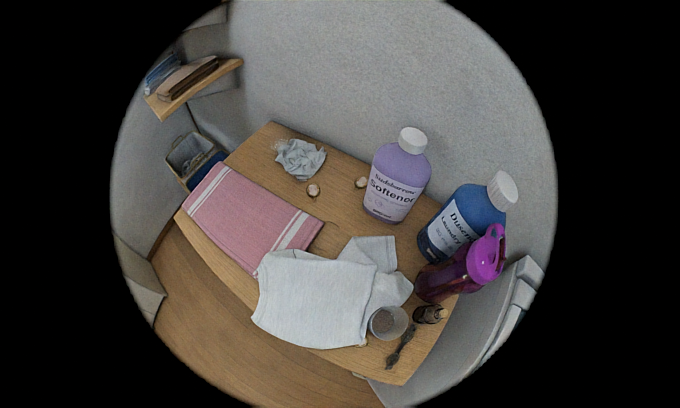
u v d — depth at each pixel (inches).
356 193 18.51
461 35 6.11
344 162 20.41
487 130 10.08
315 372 33.60
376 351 11.34
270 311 12.77
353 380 32.14
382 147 12.27
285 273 13.79
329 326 12.08
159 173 41.00
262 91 20.77
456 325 16.86
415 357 10.67
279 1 9.32
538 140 6.58
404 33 8.58
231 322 39.30
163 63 16.67
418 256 15.39
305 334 11.85
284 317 12.63
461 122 11.21
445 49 7.86
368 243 15.72
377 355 11.13
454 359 11.34
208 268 46.63
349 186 18.90
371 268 13.29
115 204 23.90
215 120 35.49
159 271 43.02
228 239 15.38
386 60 11.08
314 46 12.85
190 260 47.14
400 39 9.14
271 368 33.29
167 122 36.25
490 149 10.88
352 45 11.35
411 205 13.97
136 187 33.09
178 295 40.37
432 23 6.71
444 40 7.33
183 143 44.04
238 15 11.55
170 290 40.53
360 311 12.22
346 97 15.69
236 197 17.63
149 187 38.61
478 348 9.14
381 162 11.97
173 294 40.08
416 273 14.64
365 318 12.12
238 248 15.02
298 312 12.91
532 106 5.40
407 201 13.40
